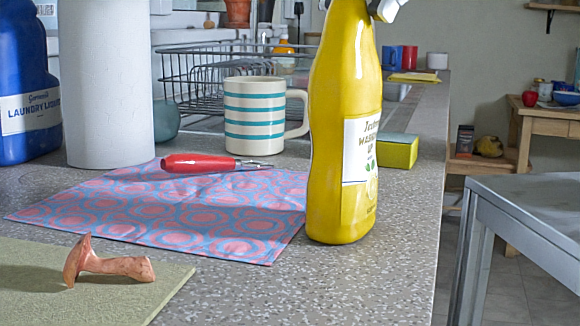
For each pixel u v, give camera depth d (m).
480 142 2.656
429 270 0.388
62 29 0.589
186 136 0.813
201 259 0.397
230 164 0.611
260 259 0.397
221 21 1.697
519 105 2.479
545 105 2.493
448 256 2.598
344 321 0.318
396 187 0.588
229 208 0.504
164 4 1.303
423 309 0.333
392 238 0.447
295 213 0.496
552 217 0.616
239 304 0.334
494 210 0.711
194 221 0.469
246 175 0.614
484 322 1.994
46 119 0.672
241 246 0.419
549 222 0.599
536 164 2.987
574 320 1.987
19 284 0.331
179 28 1.438
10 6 0.601
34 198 0.512
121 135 0.617
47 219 0.457
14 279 0.337
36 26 0.637
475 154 2.719
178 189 0.554
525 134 2.425
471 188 0.771
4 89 0.596
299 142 0.787
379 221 0.485
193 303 0.333
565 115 2.328
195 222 0.467
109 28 0.582
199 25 1.551
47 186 0.552
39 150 0.663
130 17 0.595
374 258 0.408
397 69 2.072
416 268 0.391
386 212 0.509
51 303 0.311
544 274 2.397
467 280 0.792
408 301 0.343
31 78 0.634
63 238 0.421
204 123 0.939
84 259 0.329
